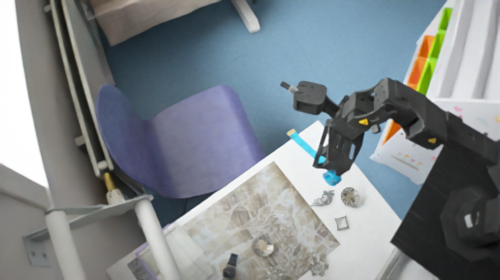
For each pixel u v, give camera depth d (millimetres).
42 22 1162
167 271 561
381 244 901
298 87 555
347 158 555
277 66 2066
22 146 684
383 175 1880
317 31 2175
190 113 1441
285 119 1953
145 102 1935
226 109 1449
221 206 910
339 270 872
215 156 1388
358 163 1894
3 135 689
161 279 817
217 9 2186
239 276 853
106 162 1006
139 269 841
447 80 1417
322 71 2075
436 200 913
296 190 937
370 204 937
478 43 1310
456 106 1207
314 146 983
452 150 968
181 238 860
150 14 1597
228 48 2087
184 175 1363
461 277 843
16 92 726
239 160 1380
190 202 1766
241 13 2115
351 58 2123
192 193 1335
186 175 1363
